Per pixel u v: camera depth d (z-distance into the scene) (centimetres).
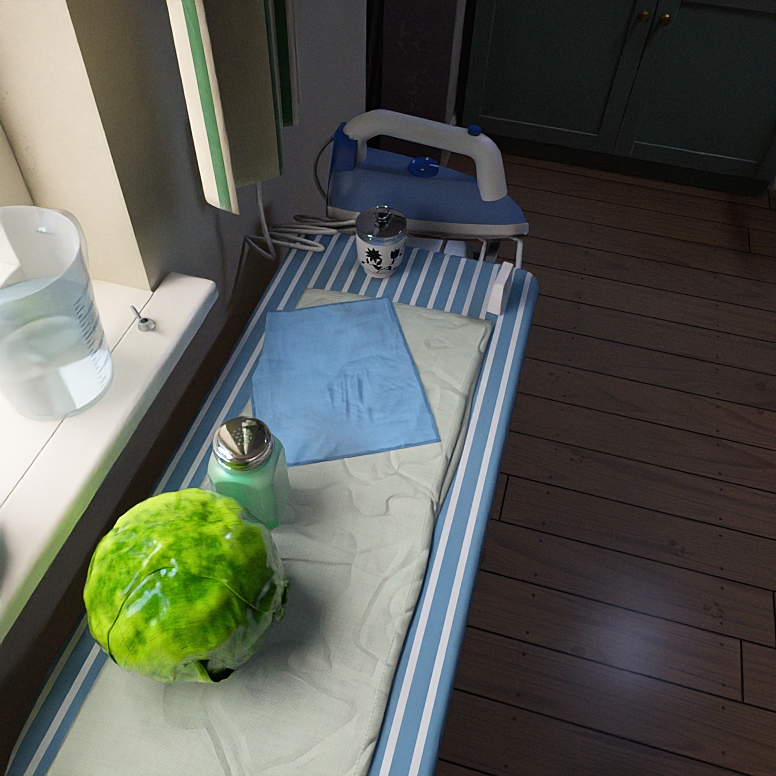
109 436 65.1
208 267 89.8
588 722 141.2
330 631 63.2
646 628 153.5
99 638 53.7
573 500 173.1
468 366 83.3
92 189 68.4
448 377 82.1
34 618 69.9
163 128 72.1
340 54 120.6
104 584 53.3
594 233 238.2
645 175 258.7
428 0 218.7
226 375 82.0
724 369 201.2
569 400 192.7
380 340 85.5
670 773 135.8
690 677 147.2
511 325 88.2
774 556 165.0
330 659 61.7
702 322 212.8
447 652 62.6
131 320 74.3
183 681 55.5
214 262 91.2
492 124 257.0
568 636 152.0
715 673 147.8
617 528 168.5
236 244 96.6
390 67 237.7
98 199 69.2
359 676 60.8
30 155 67.3
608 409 191.1
